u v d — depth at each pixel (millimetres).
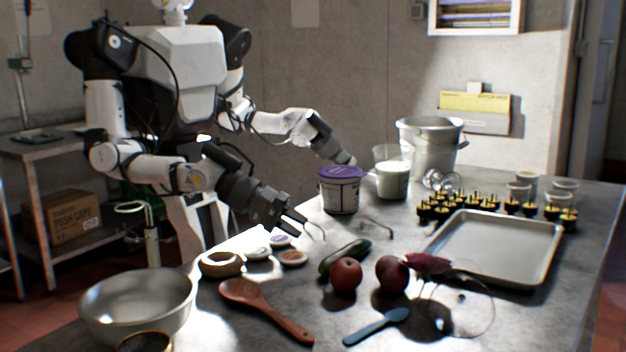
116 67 1293
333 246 1283
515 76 2635
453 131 1685
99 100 1276
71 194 3182
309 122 1708
